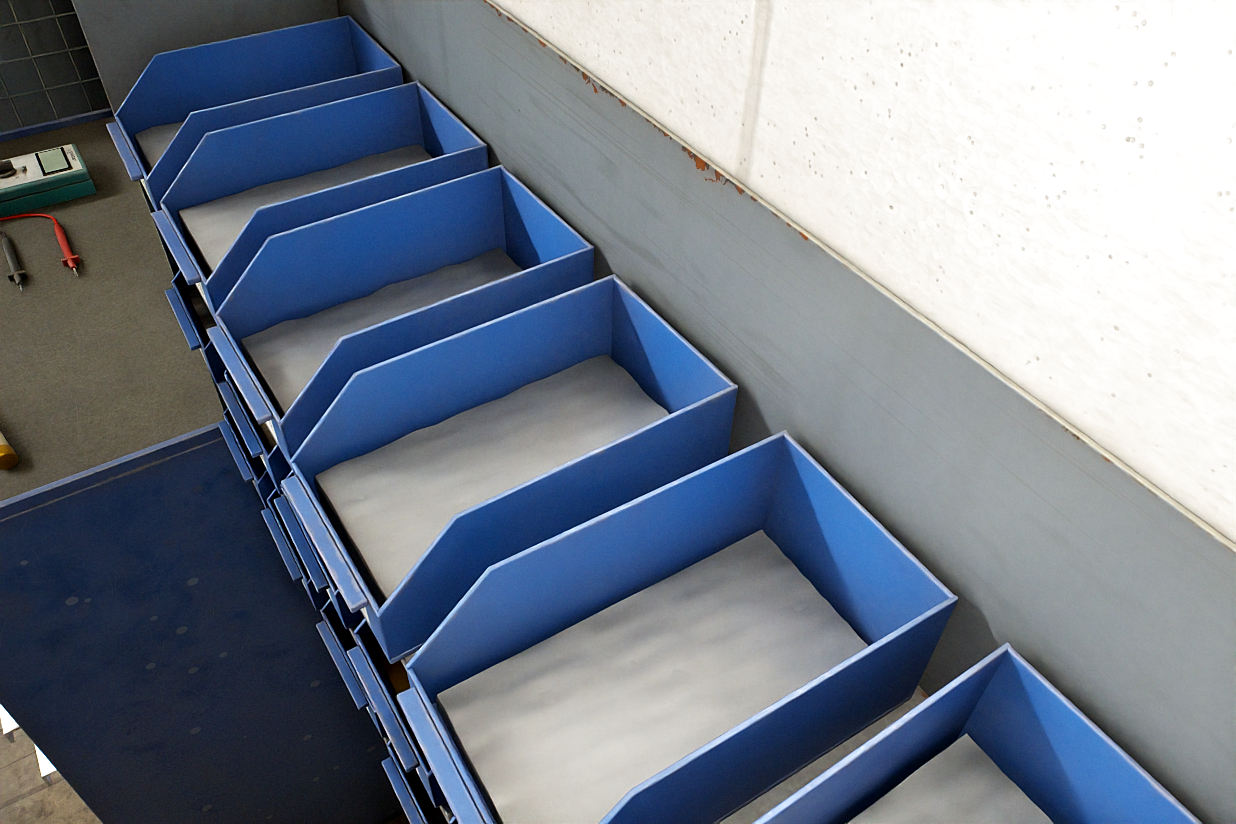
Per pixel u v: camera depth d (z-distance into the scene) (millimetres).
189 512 1007
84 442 955
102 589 1005
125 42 699
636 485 447
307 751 1398
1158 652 301
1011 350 312
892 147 323
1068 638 332
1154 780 312
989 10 273
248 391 492
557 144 527
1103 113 255
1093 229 270
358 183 570
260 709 1276
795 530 445
